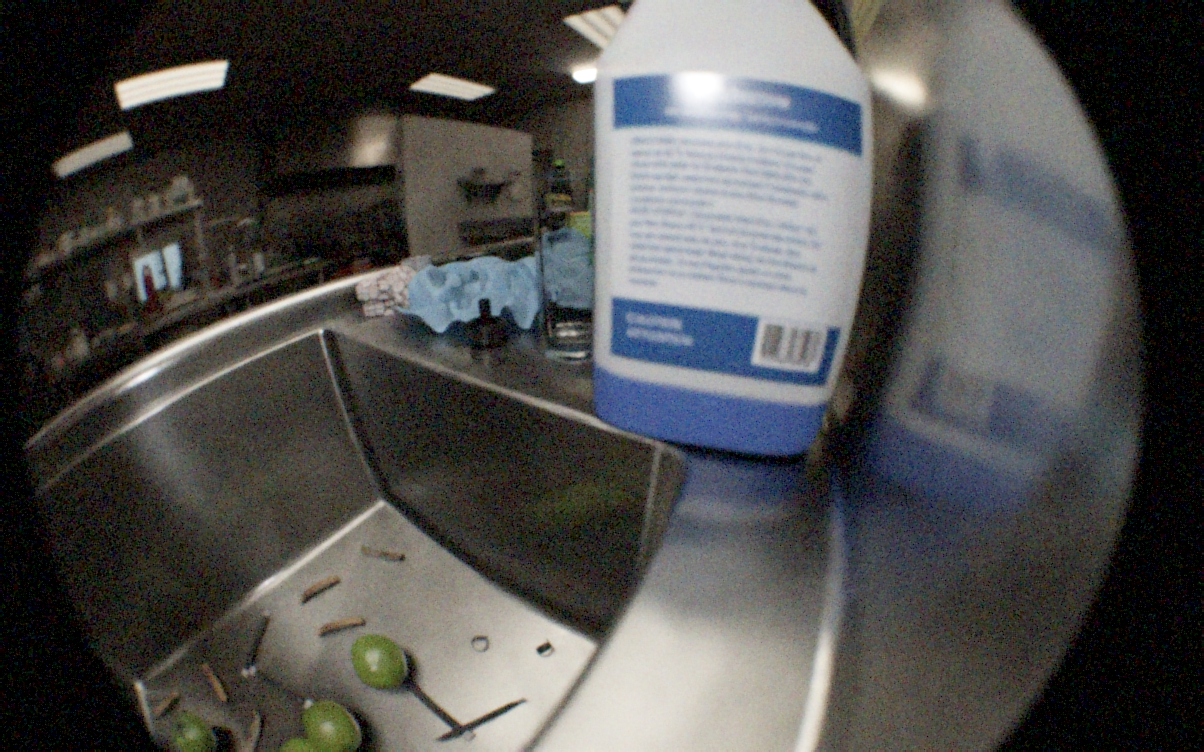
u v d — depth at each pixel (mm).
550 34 2309
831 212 99
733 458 157
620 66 103
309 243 3905
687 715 56
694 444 164
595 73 118
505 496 273
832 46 69
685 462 158
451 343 298
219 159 2223
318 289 379
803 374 129
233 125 2010
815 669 59
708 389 148
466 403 247
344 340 344
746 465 151
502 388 224
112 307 1228
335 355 377
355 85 2564
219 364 257
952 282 57
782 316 122
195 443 213
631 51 98
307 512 364
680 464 160
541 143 5044
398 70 2545
